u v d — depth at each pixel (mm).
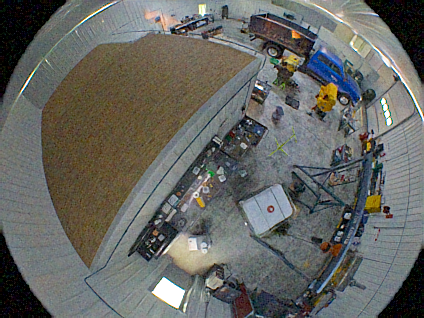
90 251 1344
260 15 4454
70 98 2292
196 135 2187
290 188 4244
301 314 2249
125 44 2792
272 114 5019
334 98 3896
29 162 1162
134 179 1640
